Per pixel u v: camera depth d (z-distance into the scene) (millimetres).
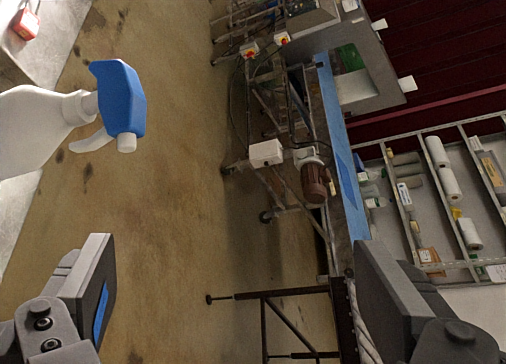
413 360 87
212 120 3494
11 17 757
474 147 4279
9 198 622
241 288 2906
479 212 4053
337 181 2775
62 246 1833
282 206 3428
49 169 1928
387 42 6150
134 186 2373
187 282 2447
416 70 5600
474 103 4817
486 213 4017
